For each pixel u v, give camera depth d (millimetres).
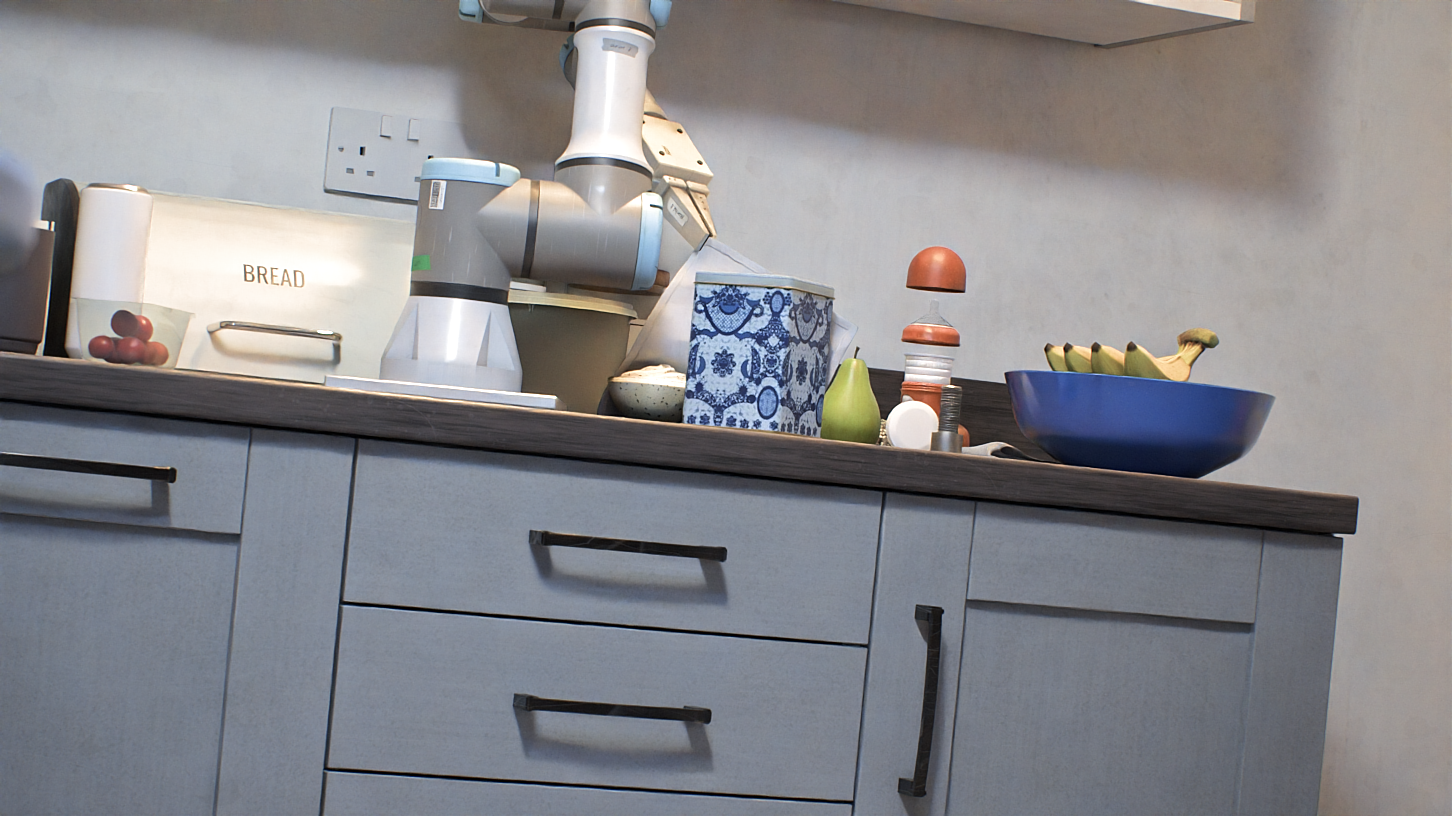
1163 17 3570
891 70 3738
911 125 3748
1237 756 3256
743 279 3087
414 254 3046
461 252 3017
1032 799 3170
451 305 3014
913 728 3110
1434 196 4016
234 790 2865
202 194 3441
